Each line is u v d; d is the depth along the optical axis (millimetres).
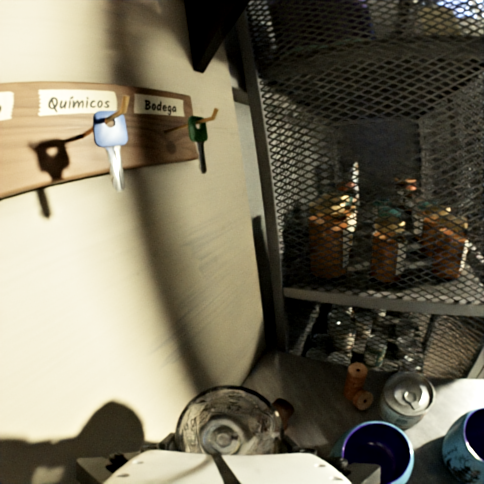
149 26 180
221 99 299
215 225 302
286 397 334
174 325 243
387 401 242
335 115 309
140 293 206
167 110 200
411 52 211
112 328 178
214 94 285
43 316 128
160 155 199
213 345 305
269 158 387
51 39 106
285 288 457
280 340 512
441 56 189
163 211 228
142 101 175
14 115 92
